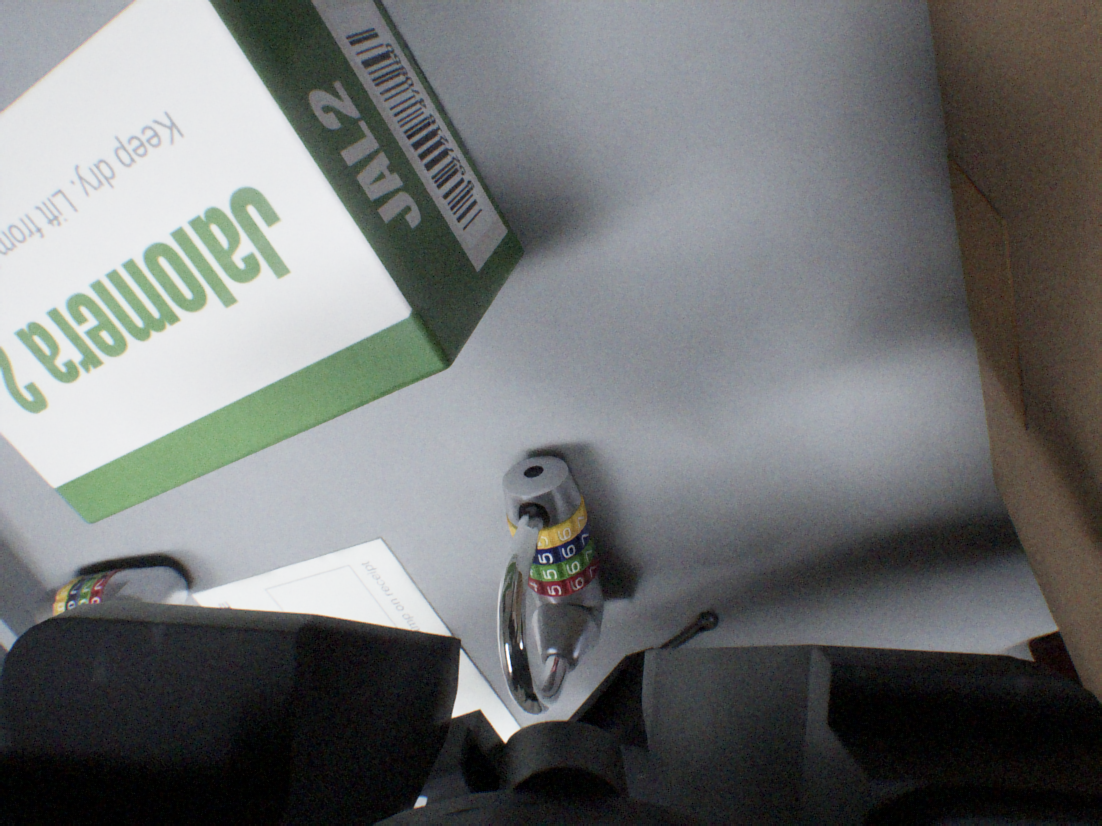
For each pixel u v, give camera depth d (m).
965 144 0.173
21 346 0.192
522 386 0.254
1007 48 0.125
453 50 0.205
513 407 0.259
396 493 0.288
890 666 0.078
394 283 0.164
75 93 0.155
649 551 0.279
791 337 0.227
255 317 0.174
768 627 0.286
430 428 0.270
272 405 0.186
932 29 0.180
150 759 0.078
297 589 0.324
